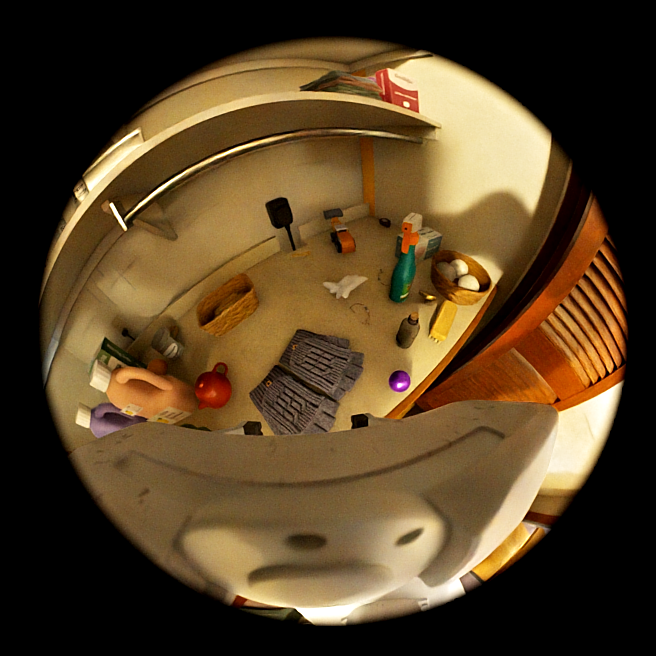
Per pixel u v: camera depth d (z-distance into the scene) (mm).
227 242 533
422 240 447
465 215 392
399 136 263
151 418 235
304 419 287
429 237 457
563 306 139
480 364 430
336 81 91
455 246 505
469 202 348
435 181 392
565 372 153
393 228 666
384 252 562
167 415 263
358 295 461
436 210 475
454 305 357
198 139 115
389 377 309
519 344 275
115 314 327
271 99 86
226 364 393
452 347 344
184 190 299
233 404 334
